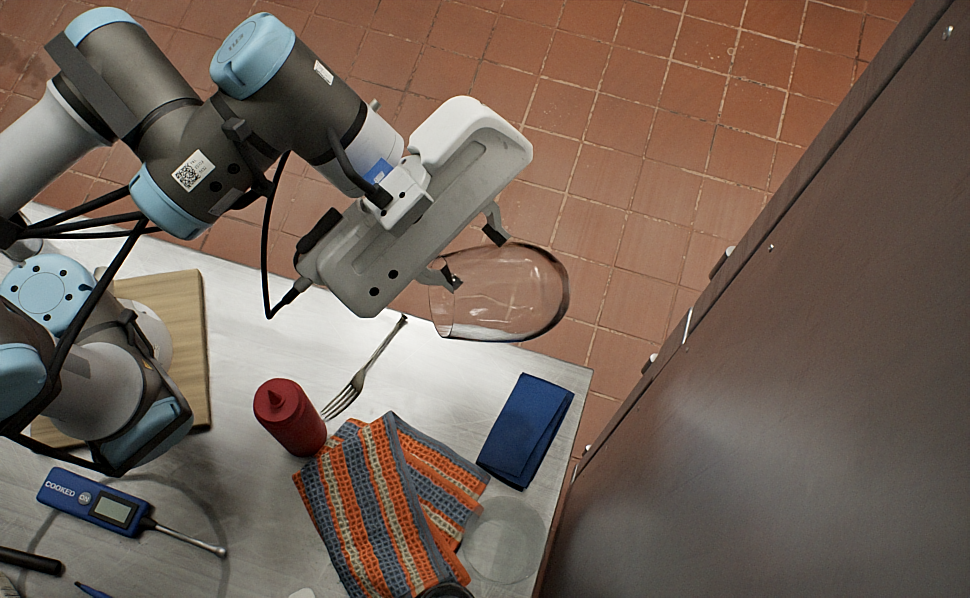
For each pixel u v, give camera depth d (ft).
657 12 7.815
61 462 3.306
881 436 1.116
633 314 6.744
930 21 1.447
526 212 7.042
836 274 1.497
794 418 1.489
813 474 1.318
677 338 3.055
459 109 2.249
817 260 1.634
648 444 2.968
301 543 3.221
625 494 3.148
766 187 7.194
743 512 1.621
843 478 1.198
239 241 6.881
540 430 3.325
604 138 7.316
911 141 1.328
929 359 1.046
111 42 2.094
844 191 1.600
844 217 1.548
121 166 7.095
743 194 7.162
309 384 3.443
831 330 1.435
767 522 1.465
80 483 3.218
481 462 3.286
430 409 3.419
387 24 7.683
